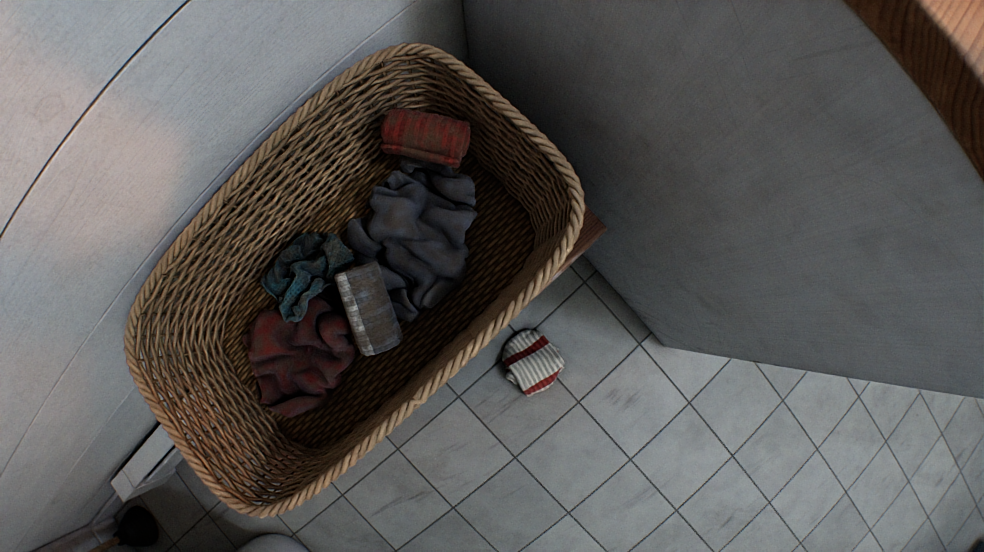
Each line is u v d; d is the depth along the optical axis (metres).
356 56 0.477
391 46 0.431
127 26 0.241
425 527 0.997
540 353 0.966
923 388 0.277
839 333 0.357
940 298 0.215
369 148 0.575
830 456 0.932
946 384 0.247
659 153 0.437
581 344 1.003
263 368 0.534
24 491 0.558
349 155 0.554
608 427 0.985
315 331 0.546
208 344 0.613
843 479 0.922
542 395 1.001
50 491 0.646
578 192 0.408
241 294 0.604
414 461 1.010
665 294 0.738
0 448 0.433
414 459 1.011
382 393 0.581
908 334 0.265
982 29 0.116
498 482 0.994
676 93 0.340
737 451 0.956
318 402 0.543
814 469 0.933
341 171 0.616
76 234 0.344
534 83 0.552
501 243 0.584
